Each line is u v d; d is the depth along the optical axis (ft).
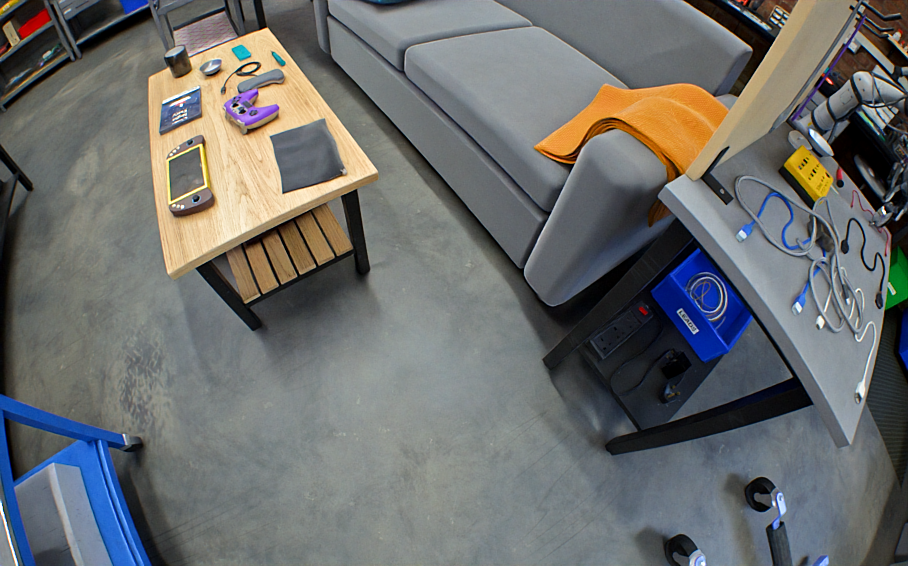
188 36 5.494
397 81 3.888
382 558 2.644
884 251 1.609
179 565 2.310
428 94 3.538
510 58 3.470
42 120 5.087
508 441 3.211
